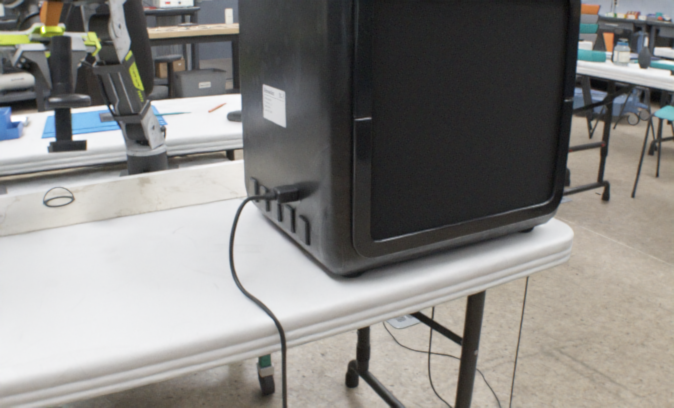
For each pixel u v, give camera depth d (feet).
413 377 4.938
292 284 2.311
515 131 2.440
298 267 2.458
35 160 4.270
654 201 9.306
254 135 2.725
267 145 2.591
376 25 1.973
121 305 2.113
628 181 10.379
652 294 6.235
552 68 2.447
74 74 2.706
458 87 2.222
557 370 4.964
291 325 2.100
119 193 3.319
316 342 5.466
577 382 4.777
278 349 2.103
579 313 5.906
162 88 9.712
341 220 2.163
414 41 2.065
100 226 2.859
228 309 2.114
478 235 2.538
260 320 2.051
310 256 2.563
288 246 2.663
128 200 3.204
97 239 2.700
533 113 2.464
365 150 2.072
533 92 2.429
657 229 8.111
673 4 18.667
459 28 2.145
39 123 5.369
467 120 2.291
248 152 2.839
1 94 17.275
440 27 2.102
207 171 3.747
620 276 6.697
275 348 2.095
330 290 2.267
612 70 6.906
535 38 2.348
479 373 4.971
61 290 2.202
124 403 4.485
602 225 8.286
